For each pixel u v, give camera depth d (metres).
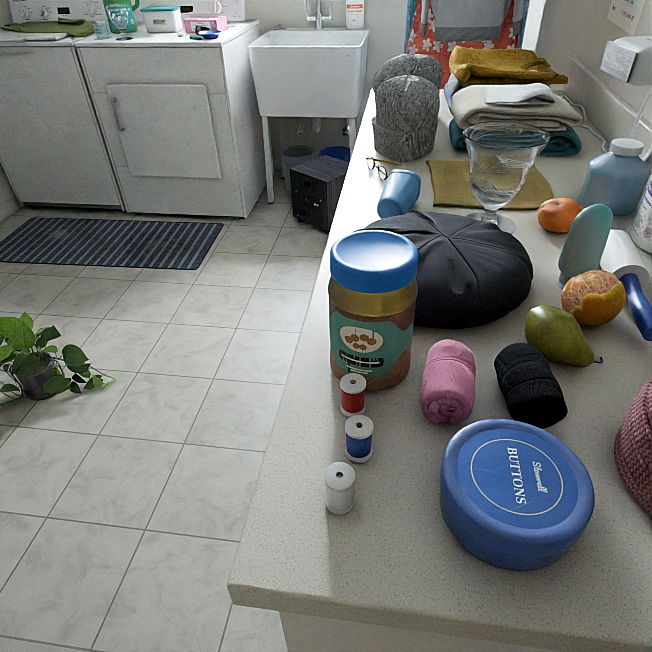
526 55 1.422
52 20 2.837
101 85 2.486
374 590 0.401
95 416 1.742
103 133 2.645
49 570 1.324
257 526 0.447
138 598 1.263
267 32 2.795
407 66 1.239
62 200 2.971
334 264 0.494
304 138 3.310
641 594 0.394
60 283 2.410
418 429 0.528
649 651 0.372
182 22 2.794
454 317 0.626
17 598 1.270
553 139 1.104
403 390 0.572
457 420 0.516
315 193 2.605
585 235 0.654
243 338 2.052
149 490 1.506
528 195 0.958
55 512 1.456
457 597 0.396
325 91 2.562
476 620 0.383
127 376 1.894
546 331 0.572
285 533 0.441
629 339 0.631
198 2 2.697
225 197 2.784
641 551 0.420
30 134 2.729
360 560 0.421
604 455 0.496
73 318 2.188
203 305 2.239
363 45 2.516
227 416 1.726
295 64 2.494
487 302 0.624
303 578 0.410
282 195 3.134
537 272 0.756
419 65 1.236
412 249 0.504
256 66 2.526
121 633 1.201
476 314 0.624
